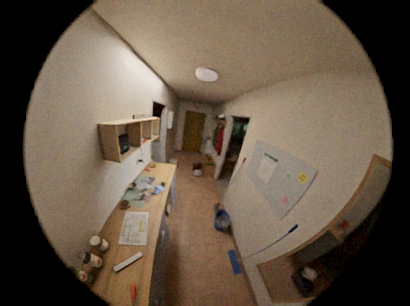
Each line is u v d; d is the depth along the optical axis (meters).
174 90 2.116
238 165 1.512
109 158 0.481
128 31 0.224
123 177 0.738
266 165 0.895
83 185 0.263
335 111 0.251
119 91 0.514
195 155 4.217
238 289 0.352
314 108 0.405
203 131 4.161
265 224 0.692
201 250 0.906
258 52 0.433
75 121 0.205
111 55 0.272
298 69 0.399
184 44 0.480
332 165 0.277
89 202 0.281
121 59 0.376
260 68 0.626
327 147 0.323
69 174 0.174
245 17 0.186
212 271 0.615
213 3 0.134
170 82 1.494
